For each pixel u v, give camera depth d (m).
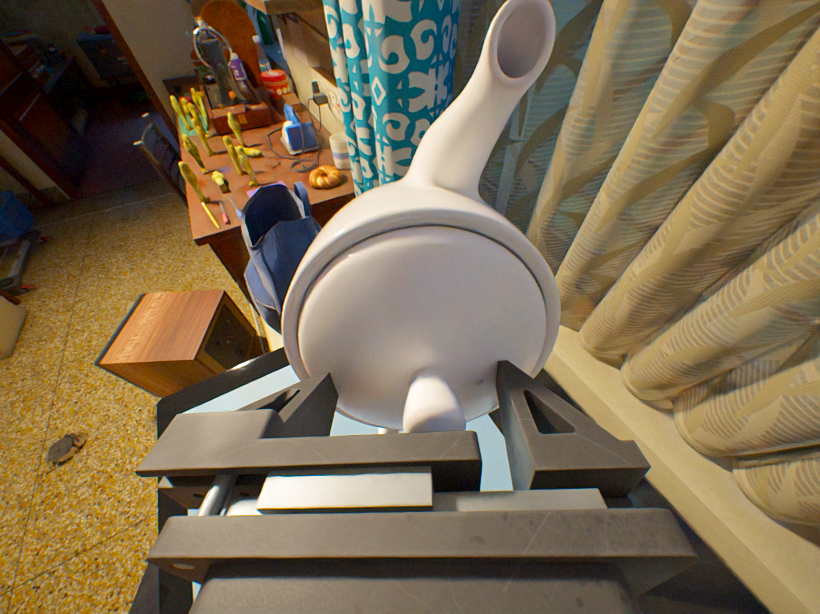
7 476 1.120
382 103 0.447
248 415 0.082
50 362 1.425
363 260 0.107
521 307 0.117
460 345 0.114
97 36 3.230
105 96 3.894
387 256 0.105
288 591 0.054
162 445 0.077
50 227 2.114
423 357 0.114
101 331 1.535
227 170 1.041
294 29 1.176
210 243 0.869
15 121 2.047
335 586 0.053
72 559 0.965
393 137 0.479
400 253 0.105
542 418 0.107
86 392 1.326
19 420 1.253
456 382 0.123
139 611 0.588
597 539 0.051
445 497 0.067
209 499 0.069
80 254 1.923
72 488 1.092
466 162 0.115
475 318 0.111
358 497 0.064
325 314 0.115
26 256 1.919
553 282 0.123
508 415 0.111
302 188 0.620
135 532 1.007
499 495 0.066
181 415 0.085
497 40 0.075
